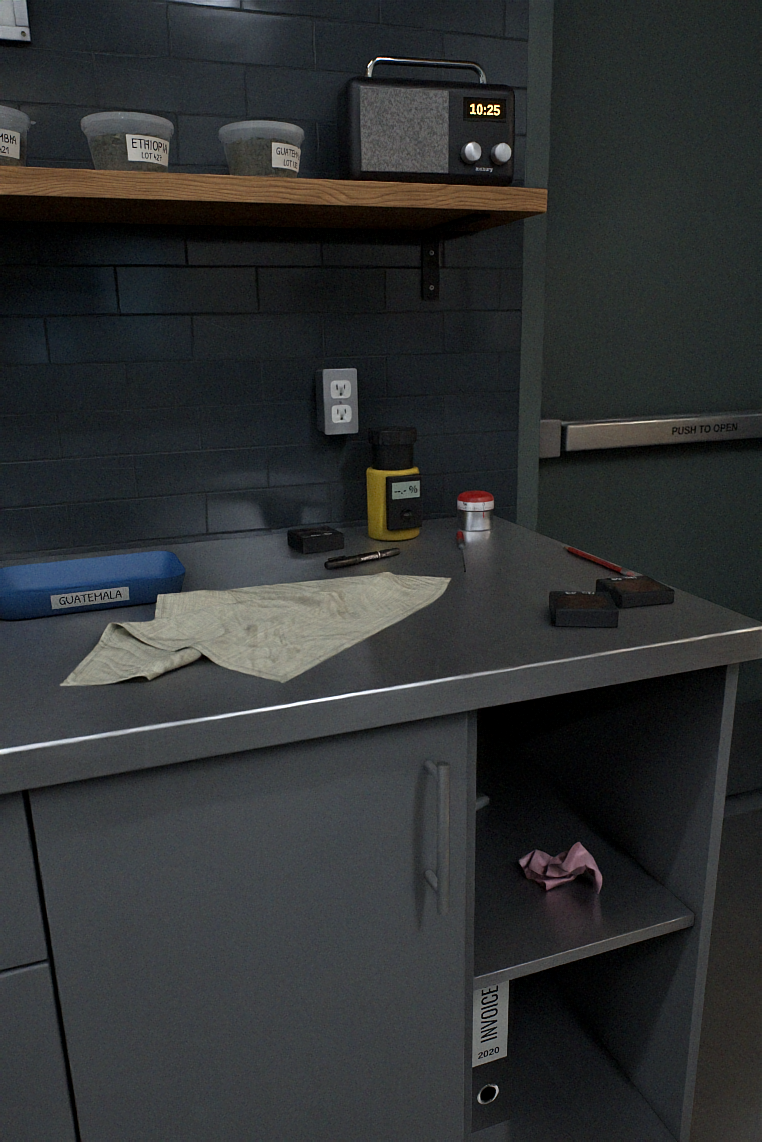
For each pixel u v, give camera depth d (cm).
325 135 127.9
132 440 129.6
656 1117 120.1
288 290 131.8
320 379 133.8
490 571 115.6
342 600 101.2
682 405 186.7
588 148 164.2
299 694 76.6
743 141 175.3
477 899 110.9
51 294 120.8
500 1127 119.1
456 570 116.5
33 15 111.7
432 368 143.1
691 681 103.0
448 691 80.0
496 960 100.0
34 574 111.1
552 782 139.1
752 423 186.7
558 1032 135.2
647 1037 120.7
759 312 187.4
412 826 85.0
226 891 79.6
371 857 84.3
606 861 118.4
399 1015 90.7
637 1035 123.1
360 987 87.9
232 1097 85.9
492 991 112.8
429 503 149.3
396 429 130.9
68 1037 77.8
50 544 129.3
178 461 132.7
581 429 172.3
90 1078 79.7
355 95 115.8
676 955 112.0
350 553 127.1
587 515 185.5
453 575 114.0
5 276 118.2
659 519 192.4
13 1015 75.4
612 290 173.7
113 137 104.1
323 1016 87.2
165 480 132.8
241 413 134.2
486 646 87.5
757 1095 136.5
